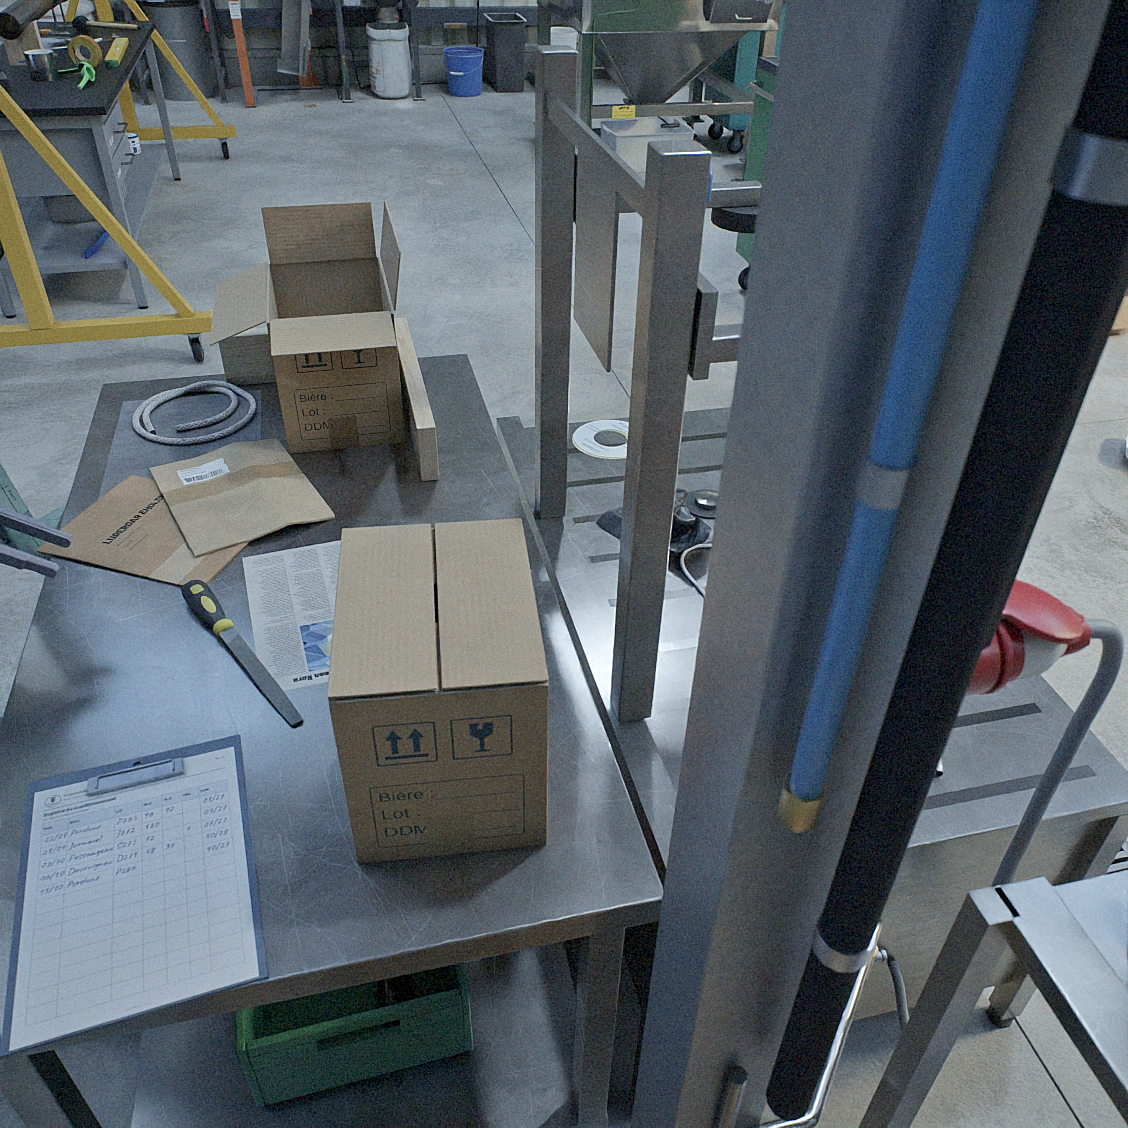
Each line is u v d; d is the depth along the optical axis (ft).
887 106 1.269
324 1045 4.204
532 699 2.913
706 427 6.953
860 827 2.045
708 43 17.562
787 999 2.761
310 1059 4.184
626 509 3.883
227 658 4.066
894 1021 5.572
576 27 16.712
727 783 2.180
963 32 1.235
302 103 23.404
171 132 17.760
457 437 5.584
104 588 4.415
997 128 1.201
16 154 12.037
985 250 1.436
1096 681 2.465
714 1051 2.849
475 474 5.269
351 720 2.862
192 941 3.025
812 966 2.386
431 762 3.020
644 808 4.103
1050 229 1.287
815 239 1.472
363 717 2.861
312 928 3.083
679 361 3.412
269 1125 4.287
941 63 1.252
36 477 9.925
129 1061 5.290
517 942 3.143
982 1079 5.323
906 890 4.447
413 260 15.136
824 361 1.493
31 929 3.044
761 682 1.910
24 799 3.459
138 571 4.501
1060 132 1.351
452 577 3.254
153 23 16.622
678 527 5.748
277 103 23.341
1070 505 9.972
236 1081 4.433
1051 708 4.774
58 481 9.875
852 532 1.608
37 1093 3.169
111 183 12.355
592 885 3.233
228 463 5.228
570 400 11.545
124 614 4.275
